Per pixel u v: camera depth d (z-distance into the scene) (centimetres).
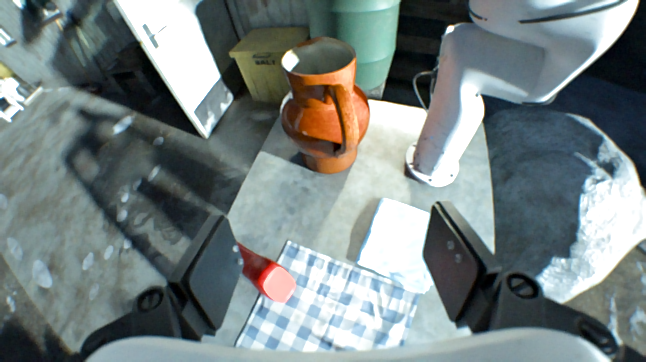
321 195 49.5
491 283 5.5
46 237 174.2
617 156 70.8
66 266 154.0
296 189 51.0
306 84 32.8
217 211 164.1
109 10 189.2
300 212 48.1
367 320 35.8
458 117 32.2
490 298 5.2
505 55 22.3
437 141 38.7
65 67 333.7
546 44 16.9
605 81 174.4
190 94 170.8
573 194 69.6
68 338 120.9
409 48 168.6
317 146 40.4
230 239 9.6
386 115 59.0
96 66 306.9
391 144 54.0
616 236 66.9
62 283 145.6
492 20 18.1
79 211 185.0
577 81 176.2
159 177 190.0
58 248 165.1
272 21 184.6
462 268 6.3
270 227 47.2
